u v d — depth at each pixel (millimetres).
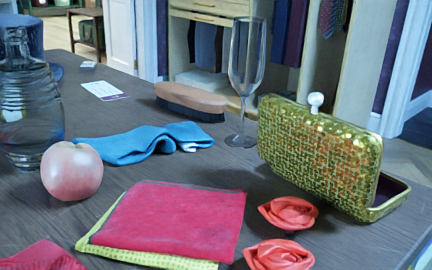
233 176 610
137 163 636
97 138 700
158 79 3616
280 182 599
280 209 487
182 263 419
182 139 682
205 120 793
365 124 3008
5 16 975
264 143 576
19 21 921
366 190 462
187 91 817
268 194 569
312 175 519
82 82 998
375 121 2989
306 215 482
